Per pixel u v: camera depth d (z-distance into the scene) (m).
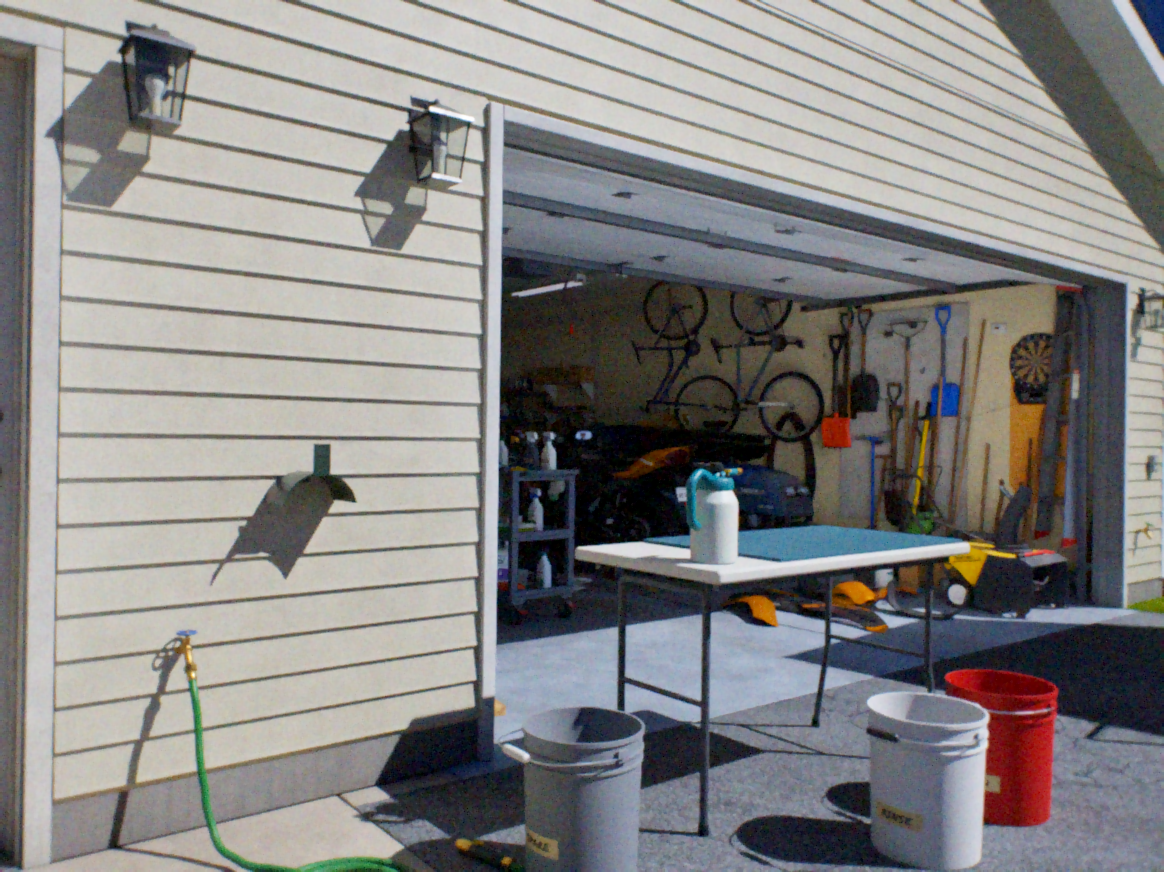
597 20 3.389
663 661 4.521
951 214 4.857
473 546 3.086
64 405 2.342
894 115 4.546
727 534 2.516
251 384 2.626
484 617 3.083
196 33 2.532
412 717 2.944
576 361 11.685
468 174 3.061
